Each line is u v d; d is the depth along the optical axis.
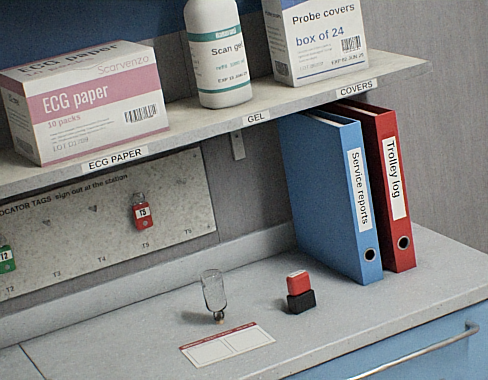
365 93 2.458
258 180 2.392
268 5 2.218
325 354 1.995
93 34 2.174
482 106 2.598
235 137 2.332
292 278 2.110
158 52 2.238
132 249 2.286
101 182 2.228
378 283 2.199
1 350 2.202
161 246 2.312
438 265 2.231
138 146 2.000
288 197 2.431
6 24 2.100
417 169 2.558
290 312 2.143
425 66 2.220
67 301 2.244
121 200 2.254
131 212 2.269
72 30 2.155
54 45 2.146
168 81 2.259
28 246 2.192
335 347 2.001
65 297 2.241
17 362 2.139
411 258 2.233
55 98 1.960
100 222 2.245
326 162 2.189
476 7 2.534
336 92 2.147
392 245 2.210
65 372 2.065
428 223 2.602
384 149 2.152
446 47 2.523
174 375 1.982
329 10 2.197
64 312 2.246
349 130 2.111
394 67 2.226
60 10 2.137
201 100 2.176
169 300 2.292
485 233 2.678
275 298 2.214
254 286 2.286
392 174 2.172
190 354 2.042
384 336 2.041
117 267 2.296
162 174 2.280
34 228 2.190
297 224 2.396
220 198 2.362
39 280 2.216
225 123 2.063
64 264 2.231
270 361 1.970
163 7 2.223
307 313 2.126
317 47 2.205
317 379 2.011
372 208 2.169
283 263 2.373
